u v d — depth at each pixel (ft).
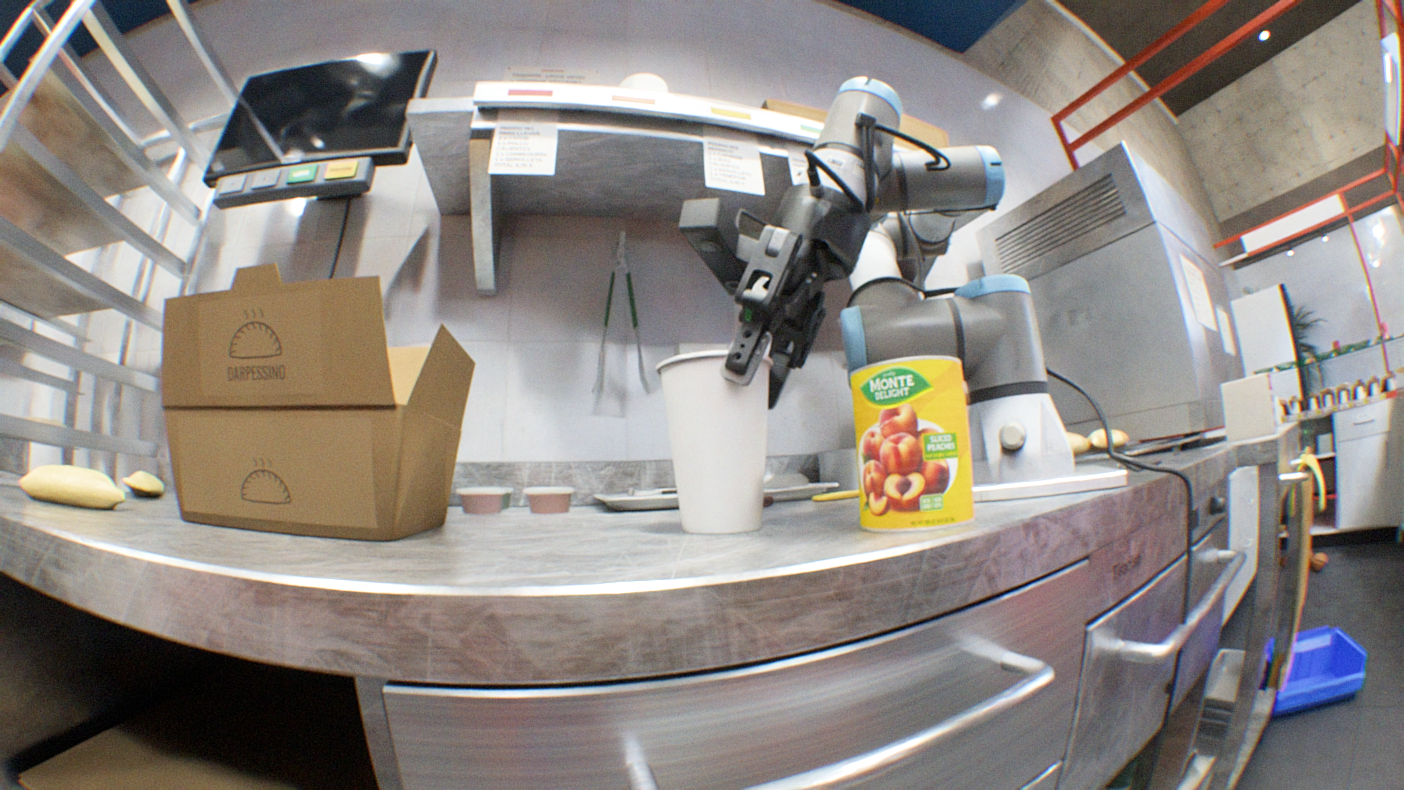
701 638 0.579
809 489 2.077
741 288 0.989
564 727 0.525
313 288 0.801
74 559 0.336
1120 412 2.163
